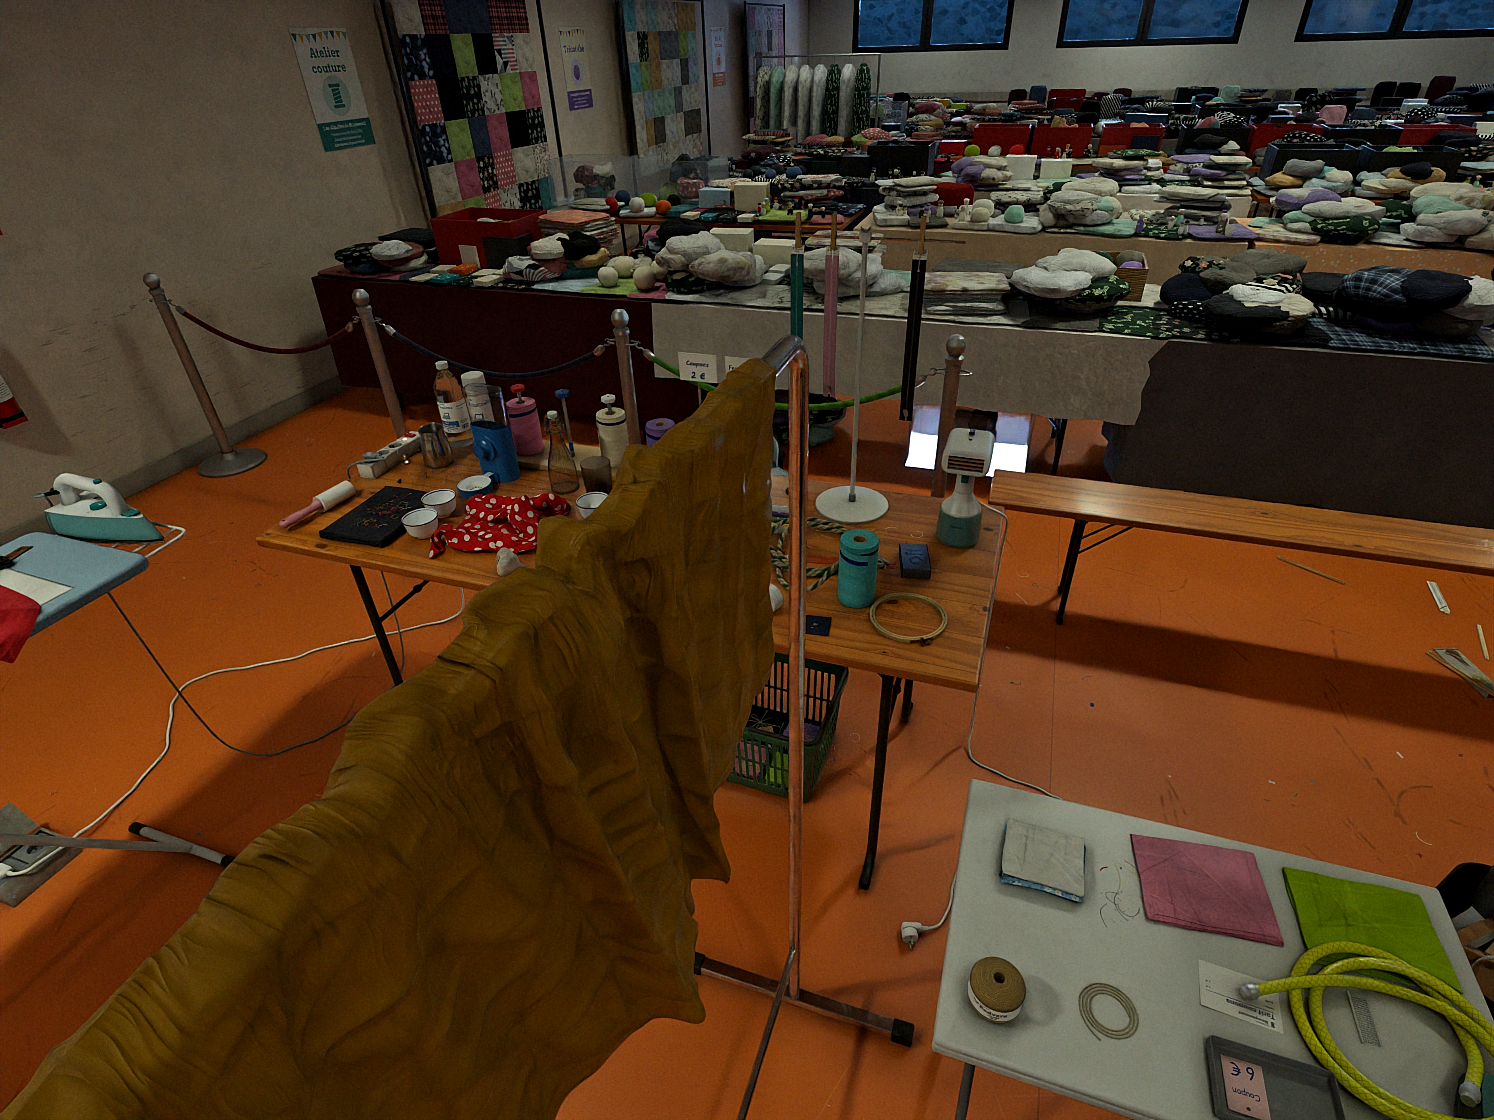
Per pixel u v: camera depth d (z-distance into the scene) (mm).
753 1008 1722
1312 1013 1106
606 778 496
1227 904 1253
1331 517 2465
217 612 3002
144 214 3681
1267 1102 1023
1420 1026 1100
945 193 5828
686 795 642
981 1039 1100
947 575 1764
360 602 3030
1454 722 2359
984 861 1338
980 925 1242
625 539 520
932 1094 1573
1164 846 1346
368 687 2625
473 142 5420
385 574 3187
